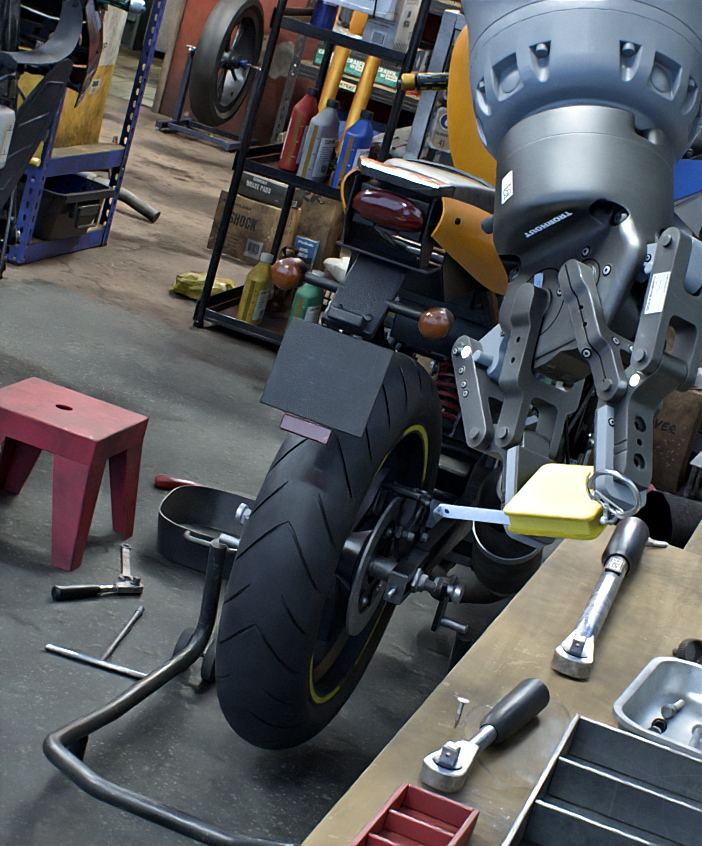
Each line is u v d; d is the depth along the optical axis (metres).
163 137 8.838
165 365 5.335
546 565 1.853
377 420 2.984
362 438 2.956
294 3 9.182
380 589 3.232
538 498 0.830
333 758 3.332
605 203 0.863
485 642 1.622
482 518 0.840
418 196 2.875
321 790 3.208
